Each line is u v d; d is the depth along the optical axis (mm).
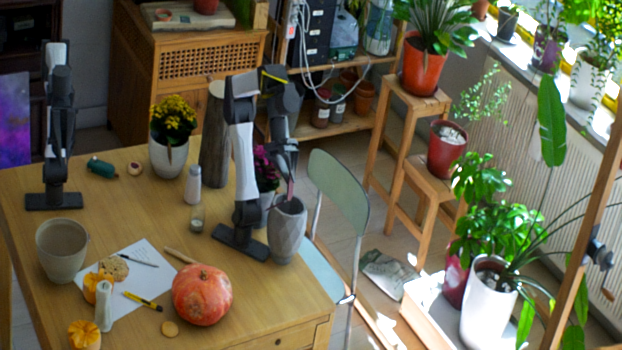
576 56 3805
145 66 3881
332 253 4038
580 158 3905
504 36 4269
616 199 3734
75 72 4260
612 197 3754
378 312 3766
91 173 2762
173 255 2520
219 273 2353
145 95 3911
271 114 2323
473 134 4547
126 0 3986
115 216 2613
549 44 3953
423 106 3969
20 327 3216
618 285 3762
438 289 3740
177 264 2500
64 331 2182
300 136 4490
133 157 2888
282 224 2507
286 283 2540
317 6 4171
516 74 4312
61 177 2509
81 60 4250
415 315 3683
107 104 4409
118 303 2314
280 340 2429
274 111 2318
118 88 4240
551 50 3969
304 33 4197
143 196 2727
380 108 4164
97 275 2319
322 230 4166
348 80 4968
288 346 2469
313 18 4188
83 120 4400
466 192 3512
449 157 3877
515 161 4288
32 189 2625
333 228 4199
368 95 4724
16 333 3185
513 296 3307
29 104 3632
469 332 3415
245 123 2543
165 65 3808
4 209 2515
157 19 3769
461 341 3479
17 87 3503
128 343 2204
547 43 3888
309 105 4780
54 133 2145
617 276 3763
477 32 3987
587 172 3872
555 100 3105
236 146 2551
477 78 4647
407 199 4549
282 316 2421
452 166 3617
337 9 4943
